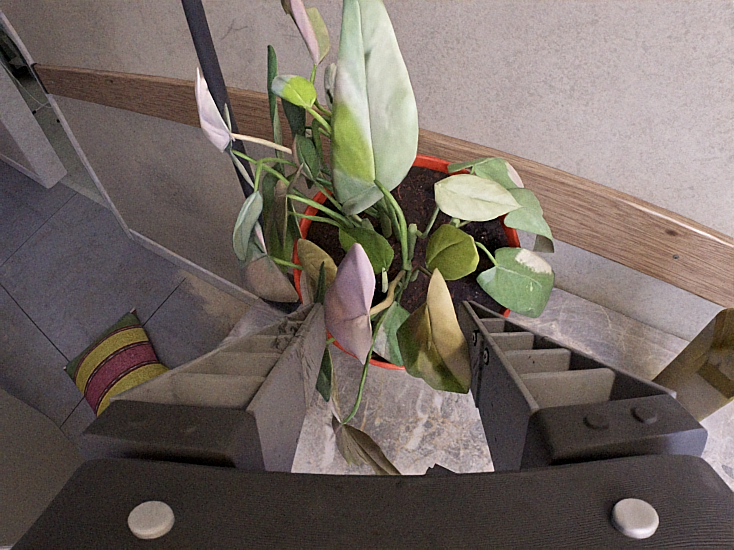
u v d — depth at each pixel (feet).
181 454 0.204
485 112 1.894
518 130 1.870
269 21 2.092
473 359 0.392
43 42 3.463
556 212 2.002
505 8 1.477
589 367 0.297
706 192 1.524
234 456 0.205
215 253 4.919
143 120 3.551
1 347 5.214
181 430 0.214
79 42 3.133
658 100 1.396
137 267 6.022
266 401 0.264
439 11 1.629
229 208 3.903
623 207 1.764
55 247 6.486
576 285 2.370
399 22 1.761
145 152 3.996
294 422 0.338
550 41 1.483
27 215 7.183
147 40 2.681
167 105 3.045
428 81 1.926
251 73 2.461
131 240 6.401
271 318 2.115
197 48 1.147
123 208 5.667
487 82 1.773
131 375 4.376
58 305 5.663
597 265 2.178
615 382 0.272
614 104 1.522
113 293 5.737
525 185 1.990
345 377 1.894
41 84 4.022
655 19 1.189
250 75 2.478
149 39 2.663
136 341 4.791
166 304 5.553
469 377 0.398
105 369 4.413
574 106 1.632
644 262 1.900
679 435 0.190
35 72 3.887
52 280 5.998
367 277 0.401
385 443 1.694
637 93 1.430
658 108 1.418
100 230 6.633
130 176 4.665
